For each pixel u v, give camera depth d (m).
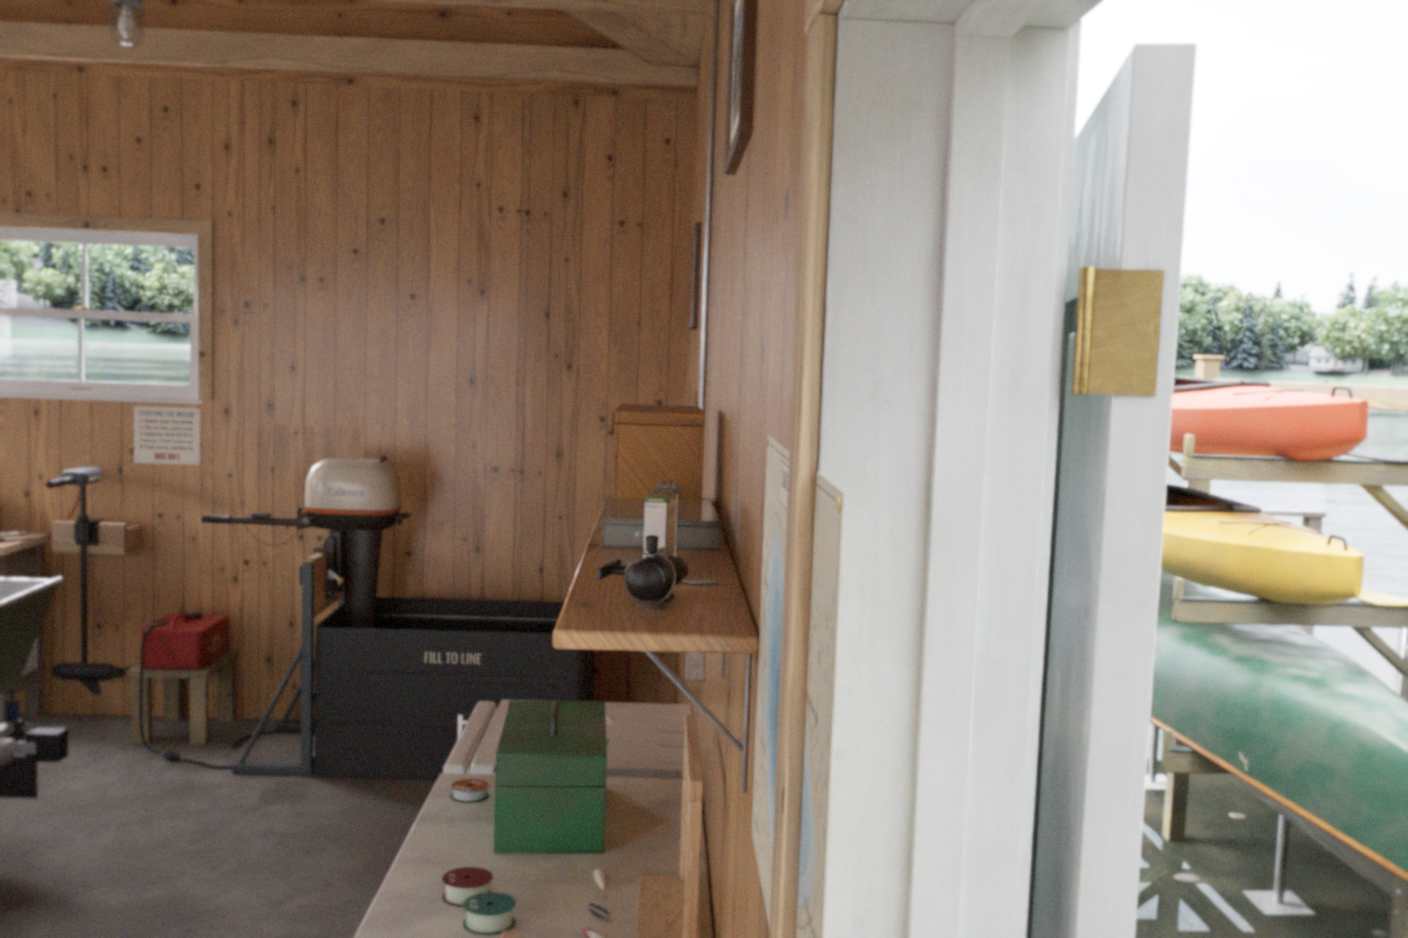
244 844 4.559
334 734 5.266
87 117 5.783
